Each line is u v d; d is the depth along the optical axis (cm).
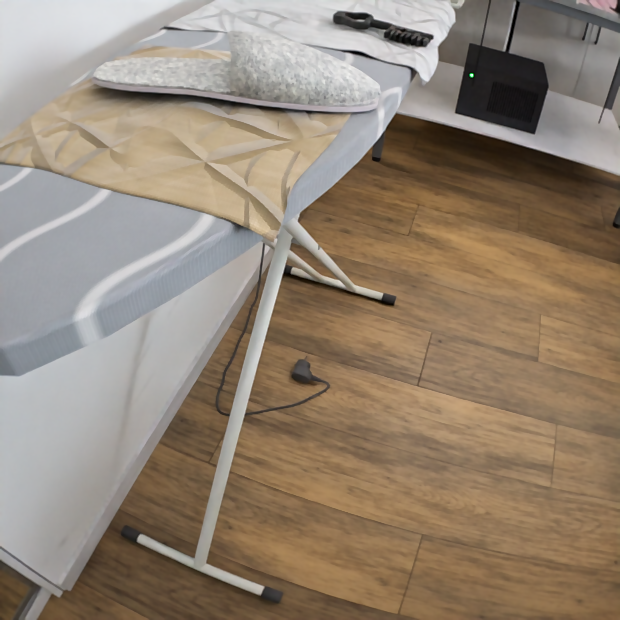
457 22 248.8
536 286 164.5
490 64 190.8
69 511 83.8
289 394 129.3
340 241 174.3
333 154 41.6
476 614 88.3
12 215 33.5
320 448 118.4
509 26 240.0
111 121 44.0
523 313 155.0
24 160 38.8
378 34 66.3
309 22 68.3
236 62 44.2
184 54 56.8
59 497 79.8
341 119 46.1
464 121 198.5
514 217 192.4
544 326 151.4
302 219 181.6
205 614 86.4
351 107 46.8
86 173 37.7
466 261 171.3
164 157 39.7
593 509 106.0
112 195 35.8
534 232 186.4
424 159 218.2
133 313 30.5
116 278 29.8
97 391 86.8
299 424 123.0
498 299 158.9
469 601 90.7
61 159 39.0
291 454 116.7
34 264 30.1
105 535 96.5
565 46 236.3
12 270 29.5
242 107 46.6
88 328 28.5
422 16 75.9
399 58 59.3
